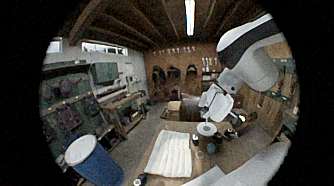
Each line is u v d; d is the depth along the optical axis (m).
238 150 0.357
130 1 0.527
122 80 1.997
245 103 1.935
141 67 2.900
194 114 0.871
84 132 0.900
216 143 0.473
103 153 0.585
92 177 0.340
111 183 0.484
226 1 0.524
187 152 0.432
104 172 0.467
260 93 1.262
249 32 0.058
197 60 2.551
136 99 1.841
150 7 0.815
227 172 0.255
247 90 1.825
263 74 0.090
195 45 2.373
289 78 0.416
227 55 0.113
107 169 0.519
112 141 1.292
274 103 0.813
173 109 1.015
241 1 0.338
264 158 0.054
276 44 0.512
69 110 0.638
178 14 1.074
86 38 0.809
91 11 0.293
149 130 1.796
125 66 2.066
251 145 0.868
